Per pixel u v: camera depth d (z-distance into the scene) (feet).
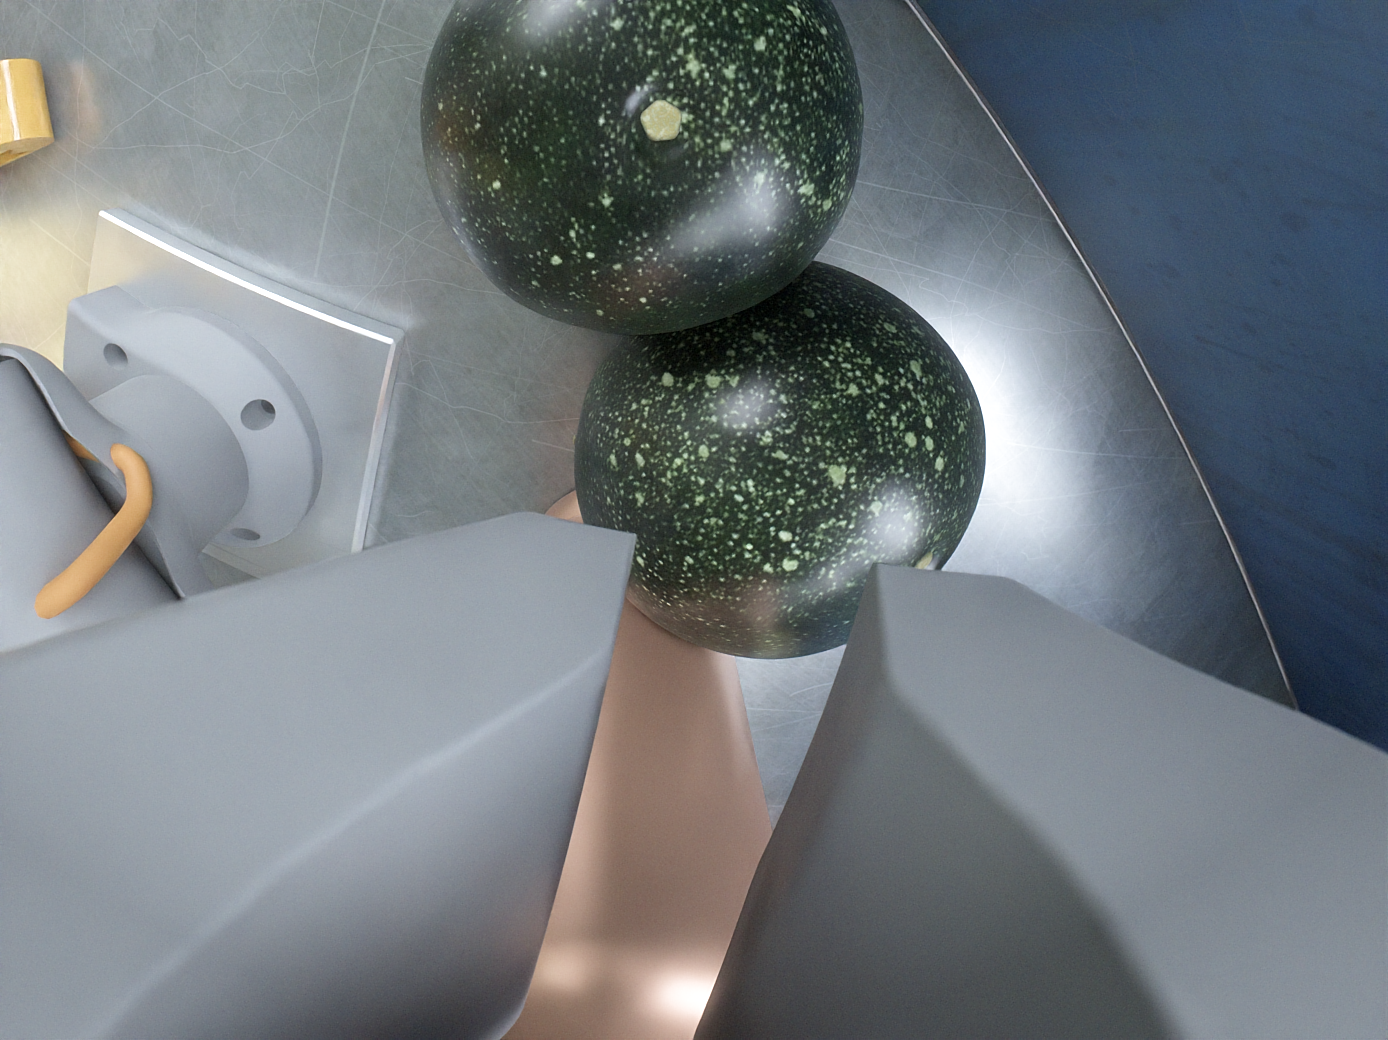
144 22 0.726
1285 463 0.428
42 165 0.678
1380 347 0.268
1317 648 0.382
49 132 0.656
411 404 0.661
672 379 0.420
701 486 0.348
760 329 0.429
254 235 0.687
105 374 0.520
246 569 0.552
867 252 0.721
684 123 0.369
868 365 0.388
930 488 0.333
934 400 0.375
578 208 0.360
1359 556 0.295
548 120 0.369
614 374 0.470
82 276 0.654
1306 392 0.372
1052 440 0.676
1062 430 0.679
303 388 0.614
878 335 0.414
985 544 0.642
